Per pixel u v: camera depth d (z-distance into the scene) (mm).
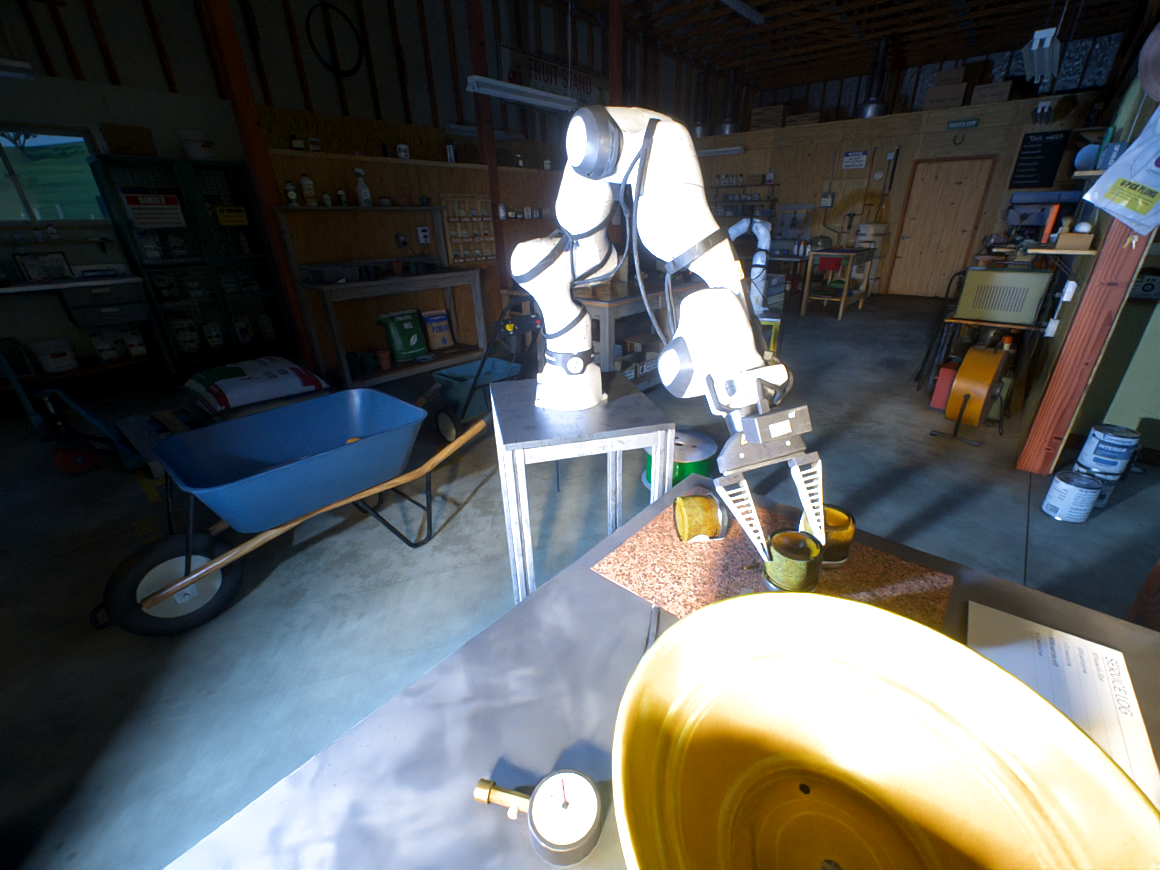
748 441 599
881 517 2346
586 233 972
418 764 440
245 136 3447
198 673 1586
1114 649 546
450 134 6694
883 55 7848
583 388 1174
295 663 1617
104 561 2113
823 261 6414
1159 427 2714
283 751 1350
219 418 3282
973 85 10276
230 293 4966
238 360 5102
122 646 1690
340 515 2418
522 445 1018
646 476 2678
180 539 1647
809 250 7143
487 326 5476
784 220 9233
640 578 660
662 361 756
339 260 4121
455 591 1918
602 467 2845
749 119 12864
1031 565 2017
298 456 2107
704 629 423
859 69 11354
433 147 6561
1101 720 464
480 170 4910
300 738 1383
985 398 2911
